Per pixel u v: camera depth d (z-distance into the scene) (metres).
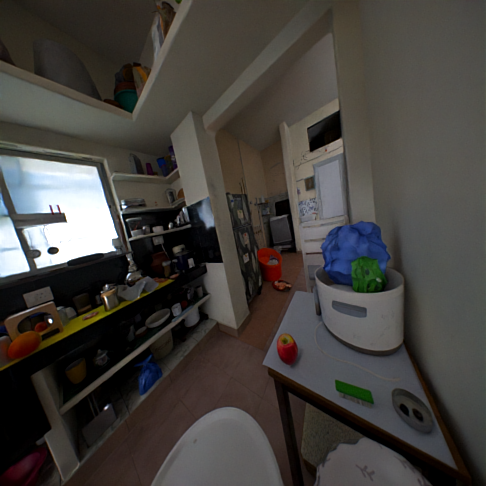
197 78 1.001
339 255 0.597
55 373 0.893
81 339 0.808
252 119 2.913
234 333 1.531
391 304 0.411
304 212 3.719
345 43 0.709
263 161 4.437
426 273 0.354
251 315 1.802
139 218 1.467
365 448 0.274
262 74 0.974
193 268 1.540
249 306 1.997
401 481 0.238
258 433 0.305
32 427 0.664
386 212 0.592
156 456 0.817
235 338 1.510
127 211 1.408
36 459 0.785
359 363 0.447
